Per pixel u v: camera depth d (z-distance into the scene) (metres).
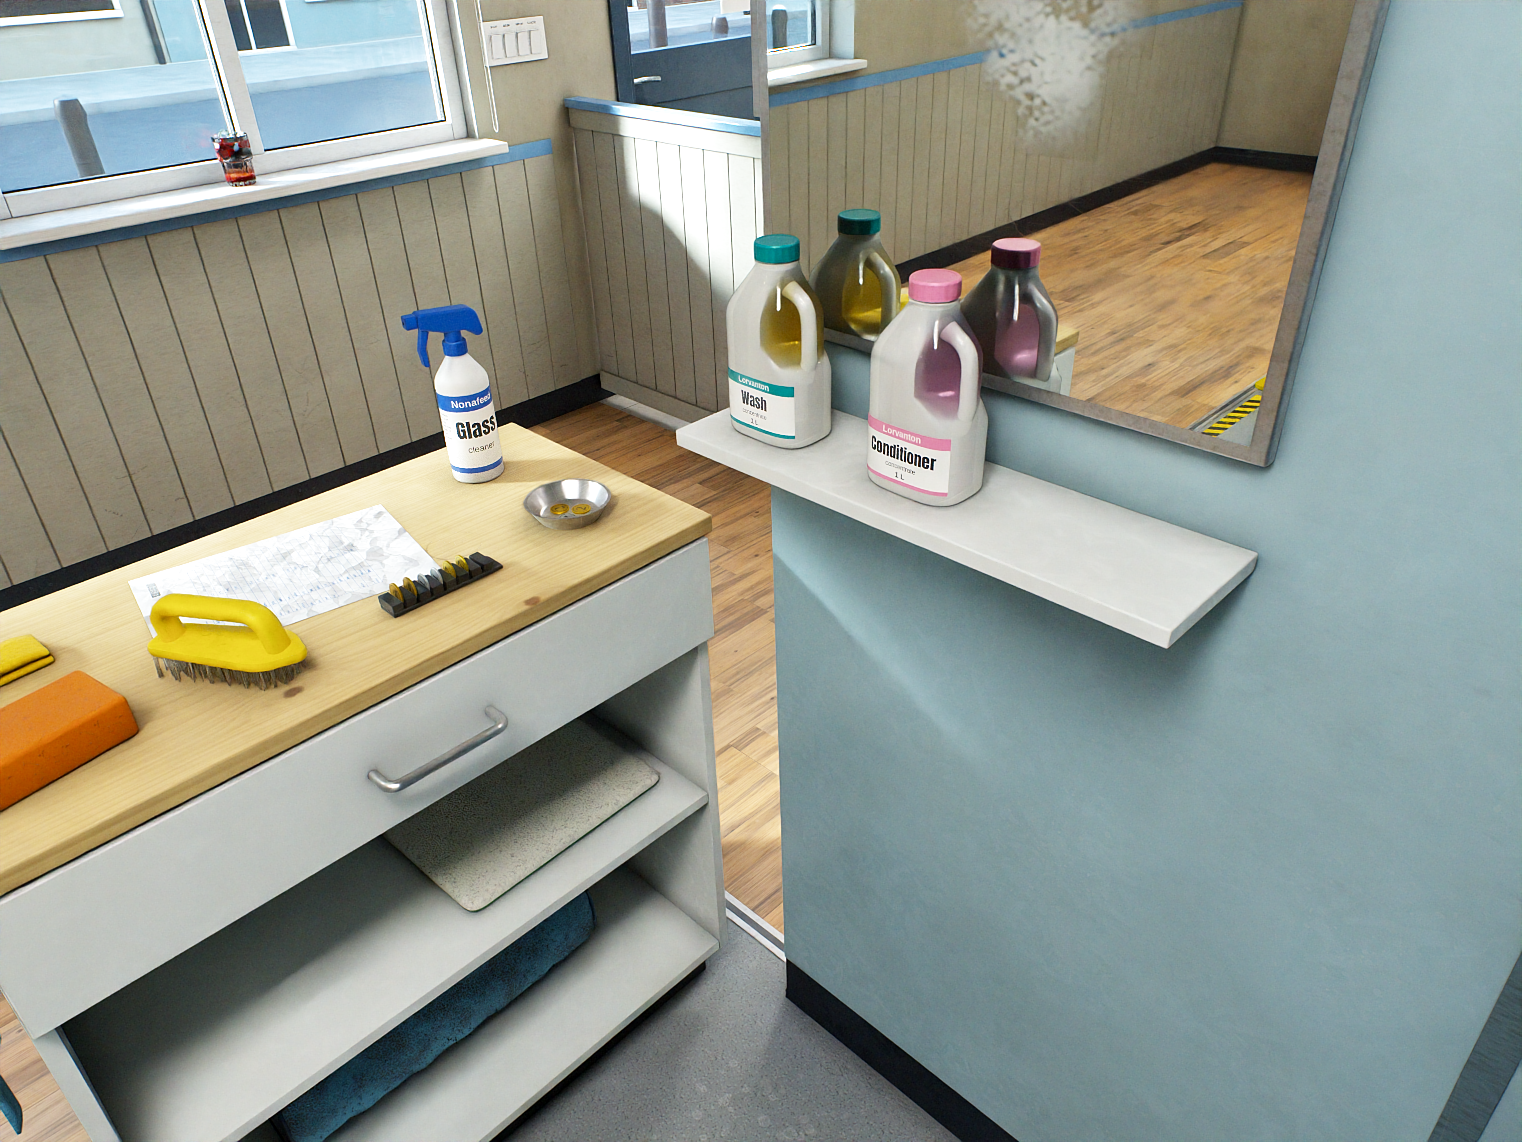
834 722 1.401
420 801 1.174
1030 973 1.321
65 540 2.872
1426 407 0.761
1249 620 0.922
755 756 2.308
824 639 1.346
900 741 1.320
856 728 1.372
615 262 3.621
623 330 3.740
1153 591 0.848
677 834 1.715
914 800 1.347
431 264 3.329
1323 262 0.771
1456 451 0.759
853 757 1.402
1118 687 1.050
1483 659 0.802
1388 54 0.697
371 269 3.200
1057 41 0.824
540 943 1.625
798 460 1.067
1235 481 0.881
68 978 0.959
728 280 3.266
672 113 3.138
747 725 2.396
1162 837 1.086
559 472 1.469
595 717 1.747
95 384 2.794
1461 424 0.750
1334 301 0.776
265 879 1.068
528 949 1.611
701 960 1.743
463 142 3.266
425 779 1.168
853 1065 1.696
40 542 2.832
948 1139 1.592
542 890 1.445
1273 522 0.873
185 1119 1.193
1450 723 0.838
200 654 1.069
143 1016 1.306
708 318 3.400
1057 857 1.206
